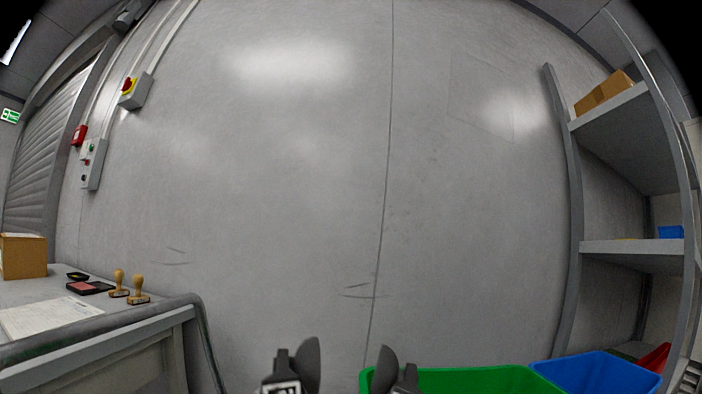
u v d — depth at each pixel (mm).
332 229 543
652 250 190
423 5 511
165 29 549
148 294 546
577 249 466
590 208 508
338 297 546
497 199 526
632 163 357
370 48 527
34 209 555
